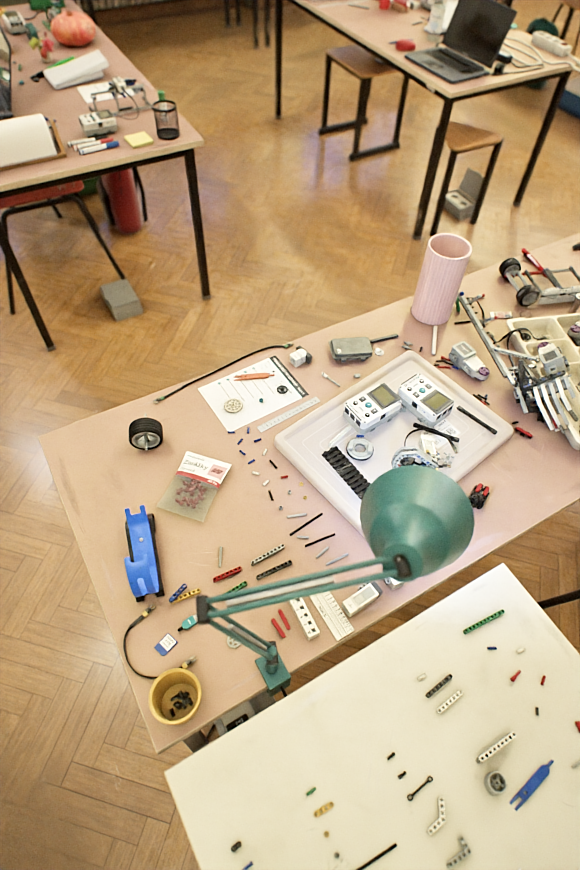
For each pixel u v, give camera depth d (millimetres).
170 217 2911
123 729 1484
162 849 1335
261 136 3479
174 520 1063
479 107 3859
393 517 673
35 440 2030
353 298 2582
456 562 1035
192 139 1954
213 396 1251
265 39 4311
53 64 2247
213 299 2537
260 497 1101
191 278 2620
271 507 1088
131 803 1387
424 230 2937
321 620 960
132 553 989
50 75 2153
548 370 1209
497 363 1278
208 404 1237
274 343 2383
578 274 1579
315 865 759
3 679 1545
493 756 847
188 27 4529
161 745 837
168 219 2900
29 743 1455
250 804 797
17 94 2105
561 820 801
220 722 1452
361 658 925
